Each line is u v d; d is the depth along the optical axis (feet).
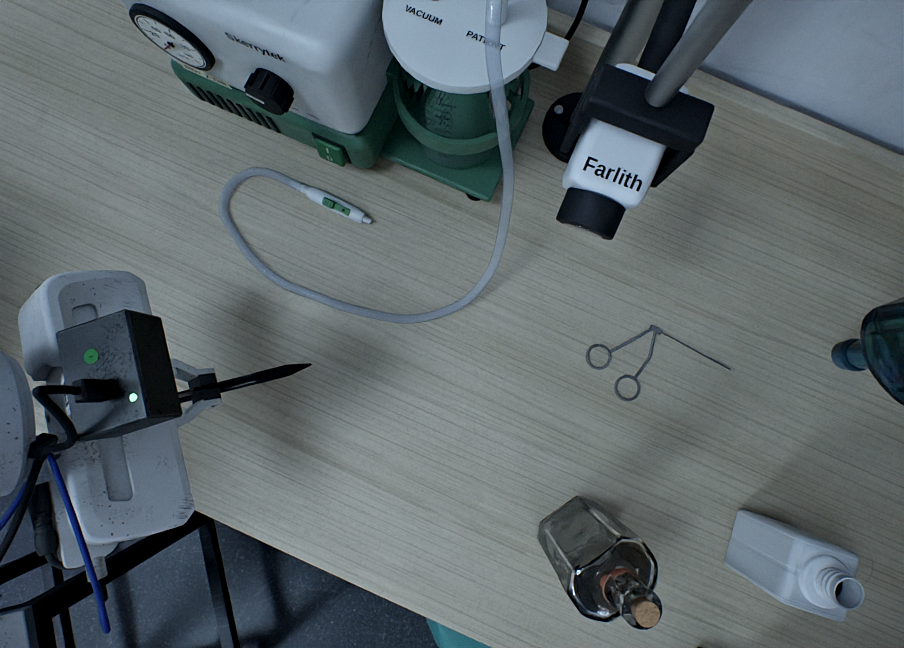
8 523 3.993
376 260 1.733
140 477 1.125
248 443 1.659
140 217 1.740
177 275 1.719
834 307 1.736
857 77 1.490
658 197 1.771
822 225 1.768
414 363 1.696
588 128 0.946
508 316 1.718
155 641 3.910
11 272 1.712
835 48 1.433
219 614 3.526
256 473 1.649
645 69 0.952
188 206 1.746
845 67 1.476
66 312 1.113
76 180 1.751
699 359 1.709
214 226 1.739
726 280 1.741
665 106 0.833
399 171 1.770
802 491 1.665
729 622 1.615
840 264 1.753
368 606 3.960
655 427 1.682
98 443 1.090
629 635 1.607
